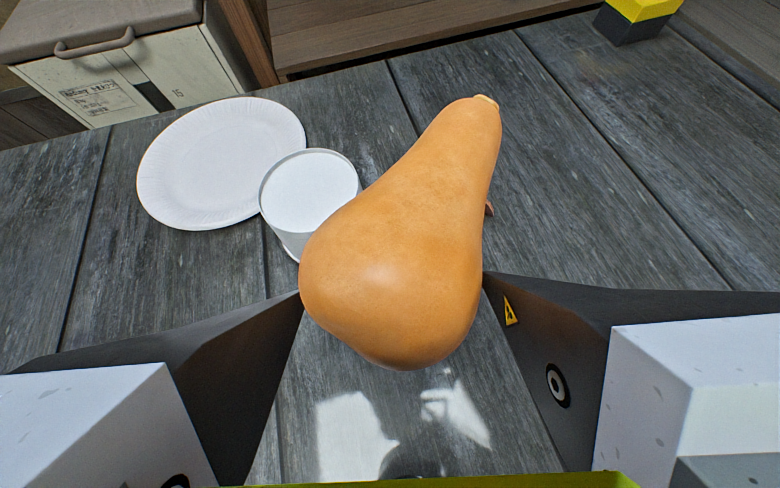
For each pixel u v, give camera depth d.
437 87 0.408
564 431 0.054
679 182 0.312
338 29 0.584
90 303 0.301
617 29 0.408
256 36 0.485
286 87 0.434
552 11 0.579
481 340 0.256
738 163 0.317
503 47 0.437
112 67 0.428
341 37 0.571
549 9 0.574
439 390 0.242
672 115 0.353
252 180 0.357
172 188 0.360
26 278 0.320
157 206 0.334
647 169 0.322
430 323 0.074
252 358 0.067
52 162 0.400
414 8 0.597
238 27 0.467
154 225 0.339
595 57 0.411
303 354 0.263
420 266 0.073
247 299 0.290
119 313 0.294
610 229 0.294
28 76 0.412
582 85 0.388
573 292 0.059
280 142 0.382
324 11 0.619
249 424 0.063
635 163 0.327
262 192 0.261
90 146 0.409
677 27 0.426
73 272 0.319
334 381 0.251
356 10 0.611
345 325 0.077
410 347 0.075
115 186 0.371
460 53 0.438
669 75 0.384
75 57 0.377
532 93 0.389
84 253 0.329
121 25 0.385
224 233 0.327
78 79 0.431
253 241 0.319
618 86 0.382
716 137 0.334
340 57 0.555
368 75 0.432
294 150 0.357
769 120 0.339
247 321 0.067
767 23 0.583
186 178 0.367
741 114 0.346
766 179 0.305
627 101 0.369
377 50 0.561
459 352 0.253
